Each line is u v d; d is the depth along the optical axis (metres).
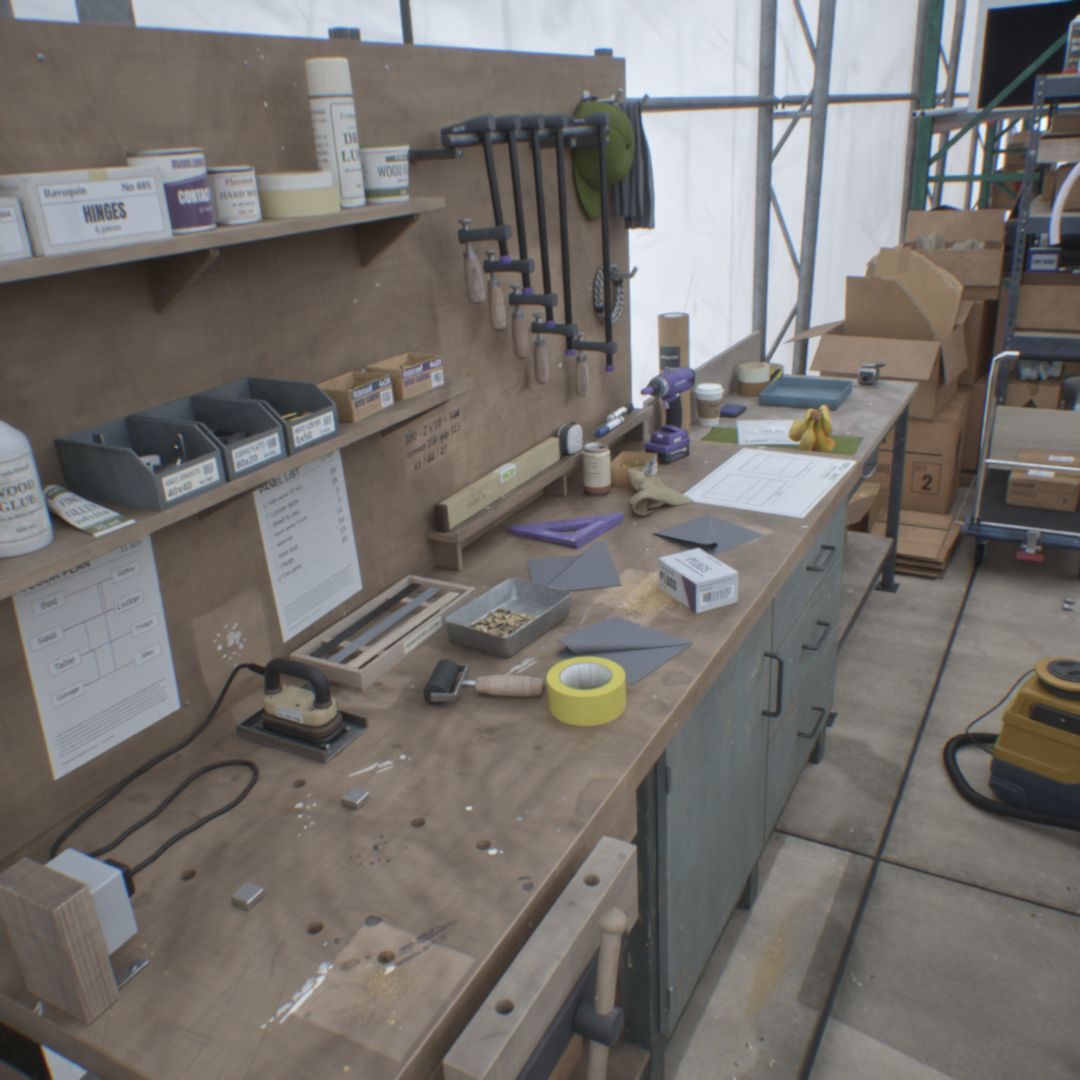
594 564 1.955
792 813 2.632
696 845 1.788
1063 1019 2.002
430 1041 0.978
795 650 2.268
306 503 1.651
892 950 2.188
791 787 2.443
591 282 2.451
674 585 1.817
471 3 2.503
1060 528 3.793
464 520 2.021
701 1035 2.012
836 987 2.110
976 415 4.647
